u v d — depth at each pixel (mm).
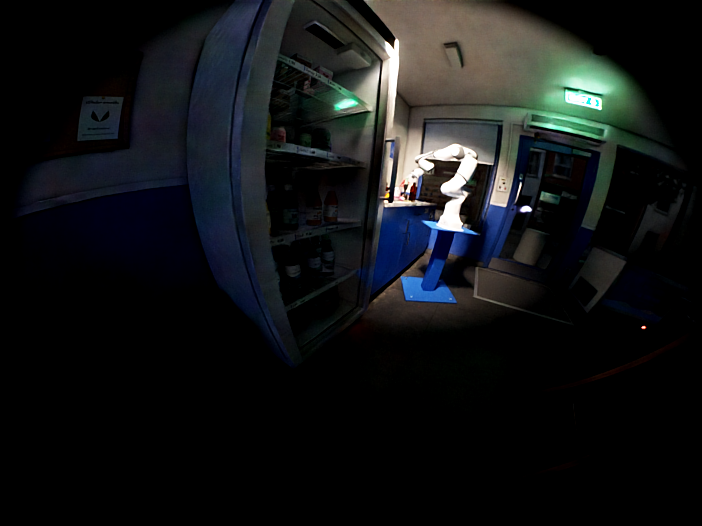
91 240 282
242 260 402
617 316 775
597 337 749
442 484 192
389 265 1362
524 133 1160
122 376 362
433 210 2053
